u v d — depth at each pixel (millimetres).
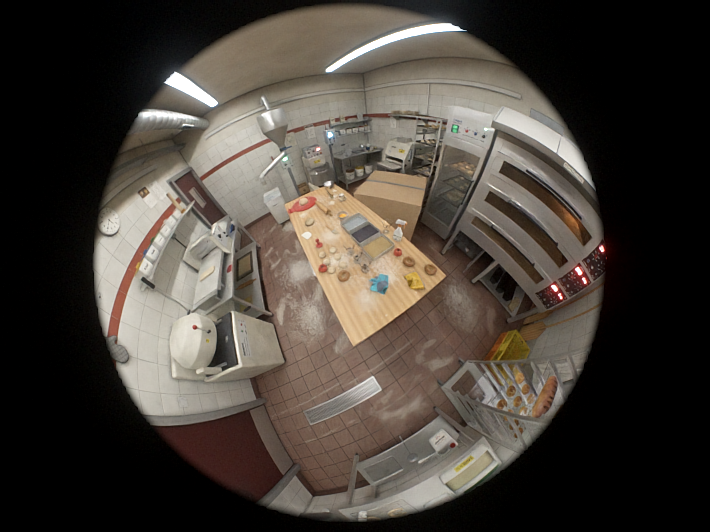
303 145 2685
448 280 1812
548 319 765
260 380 1359
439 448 494
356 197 1782
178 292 938
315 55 791
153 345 417
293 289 2094
